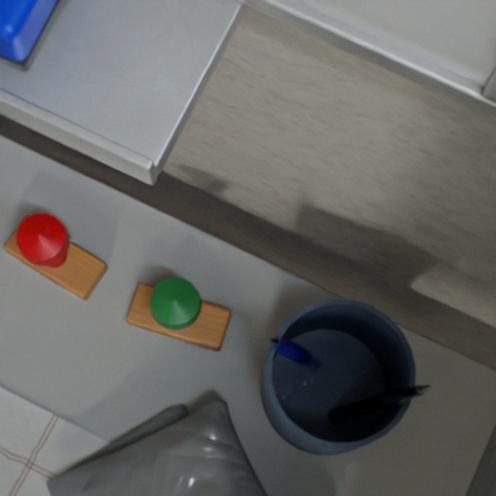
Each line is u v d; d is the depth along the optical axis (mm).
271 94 496
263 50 453
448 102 418
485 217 517
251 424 665
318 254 731
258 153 586
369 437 572
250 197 676
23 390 666
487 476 440
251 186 652
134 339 675
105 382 668
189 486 611
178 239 690
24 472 653
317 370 669
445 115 430
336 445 570
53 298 679
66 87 373
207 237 691
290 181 607
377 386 668
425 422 669
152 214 694
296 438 601
